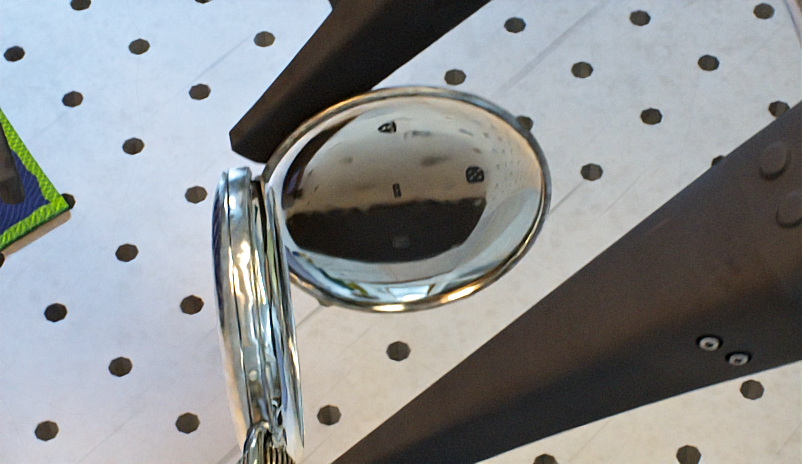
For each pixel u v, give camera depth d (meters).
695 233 0.294
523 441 0.324
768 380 0.576
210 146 0.627
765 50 0.640
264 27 0.652
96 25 0.654
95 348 0.589
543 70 0.639
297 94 0.376
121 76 0.643
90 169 0.623
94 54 0.648
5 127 0.631
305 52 0.374
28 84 0.642
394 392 0.578
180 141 0.628
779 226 0.283
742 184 0.290
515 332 0.314
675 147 0.621
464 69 0.640
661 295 0.295
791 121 0.288
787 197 0.283
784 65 0.637
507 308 0.592
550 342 0.308
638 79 0.636
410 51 0.373
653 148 0.621
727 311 0.288
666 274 0.296
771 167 0.287
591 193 0.613
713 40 0.643
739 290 0.286
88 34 0.652
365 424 0.573
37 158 0.626
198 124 0.631
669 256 0.296
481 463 0.565
